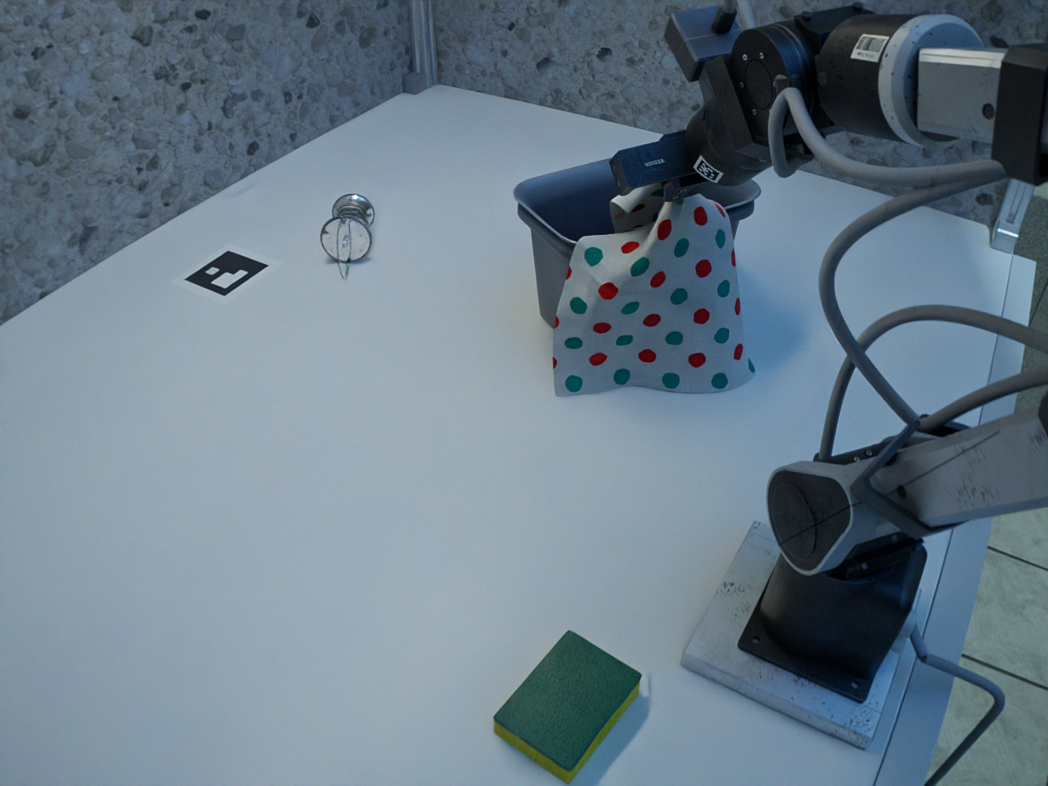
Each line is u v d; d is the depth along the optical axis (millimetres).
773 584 503
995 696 484
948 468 333
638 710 501
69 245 873
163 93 908
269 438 691
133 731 486
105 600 563
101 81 830
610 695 485
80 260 893
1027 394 1848
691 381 724
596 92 1169
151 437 693
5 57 721
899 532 426
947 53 290
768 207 986
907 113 316
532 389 735
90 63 809
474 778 469
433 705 506
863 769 463
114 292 868
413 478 655
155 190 952
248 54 995
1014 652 1453
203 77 949
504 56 1216
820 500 407
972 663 1443
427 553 598
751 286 855
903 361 759
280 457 674
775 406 713
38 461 670
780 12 956
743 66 404
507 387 737
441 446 682
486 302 837
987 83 271
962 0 827
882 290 850
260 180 1062
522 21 1162
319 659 531
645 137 1142
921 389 728
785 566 482
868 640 466
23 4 714
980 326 323
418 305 835
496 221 962
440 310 828
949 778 1273
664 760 475
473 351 777
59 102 795
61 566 585
